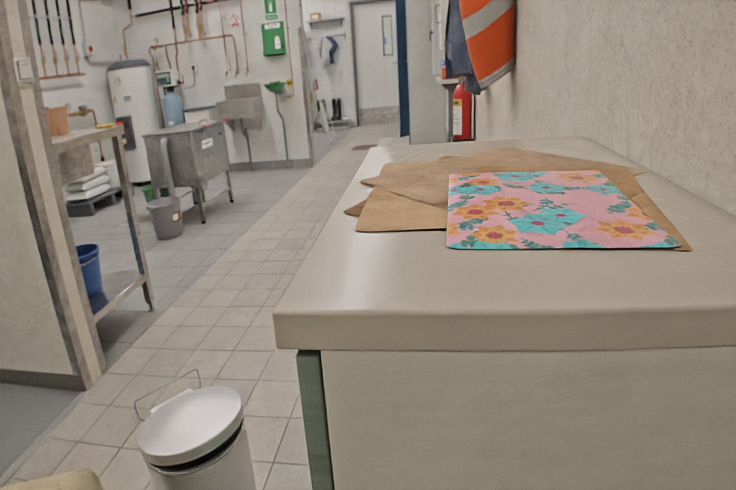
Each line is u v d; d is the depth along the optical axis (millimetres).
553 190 468
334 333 291
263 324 2245
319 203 4208
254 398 1732
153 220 3559
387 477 324
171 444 928
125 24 5638
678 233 348
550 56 995
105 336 2254
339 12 8789
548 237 358
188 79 5752
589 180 496
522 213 410
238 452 1012
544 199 442
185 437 939
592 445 291
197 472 933
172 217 3571
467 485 316
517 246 352
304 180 5157
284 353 1996
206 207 4430
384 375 297
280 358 1963
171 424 978
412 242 384
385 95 9258
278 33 5408
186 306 2498
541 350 274
